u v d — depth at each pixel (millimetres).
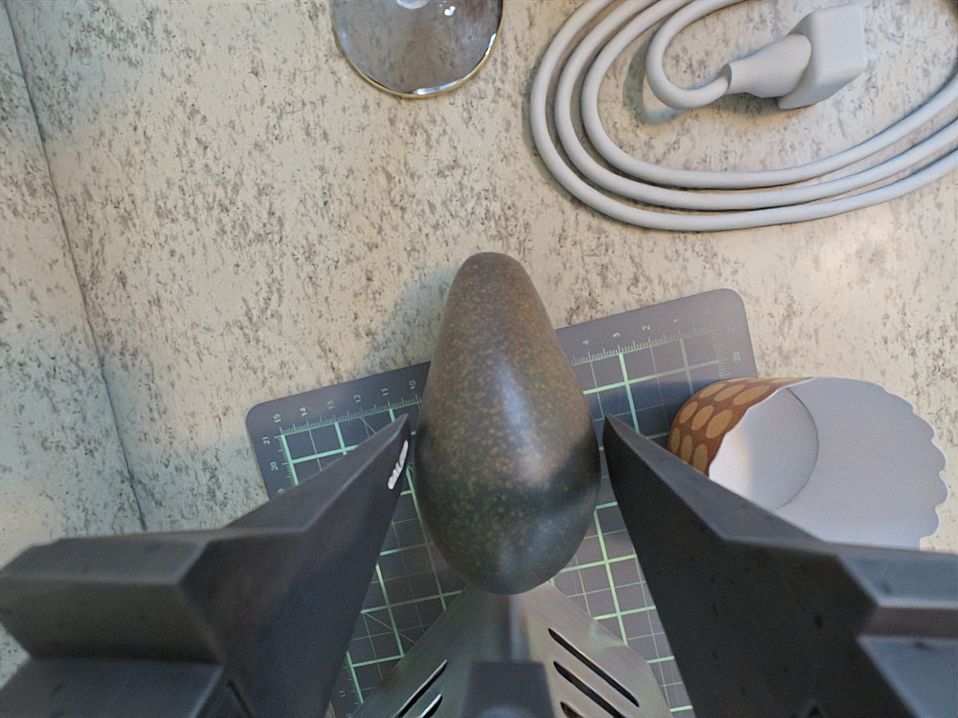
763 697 60
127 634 52
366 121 166
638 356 166
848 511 144
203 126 170
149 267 177
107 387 183
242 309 177
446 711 123
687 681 82
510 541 102
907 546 125
